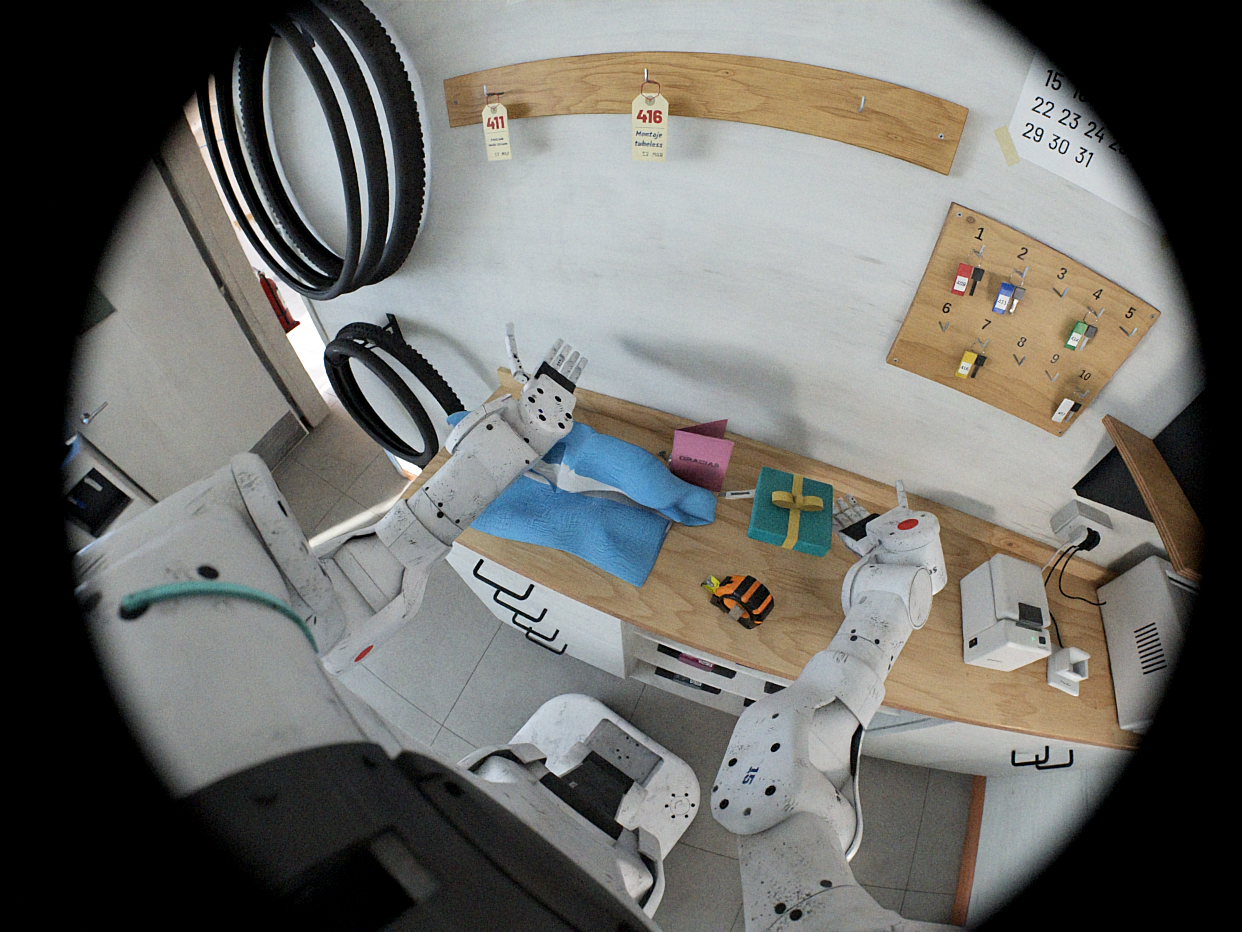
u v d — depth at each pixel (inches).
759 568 26.60
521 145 20.56
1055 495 21.56
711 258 22.45
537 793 10.27
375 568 15.17
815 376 25.43
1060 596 23.18
